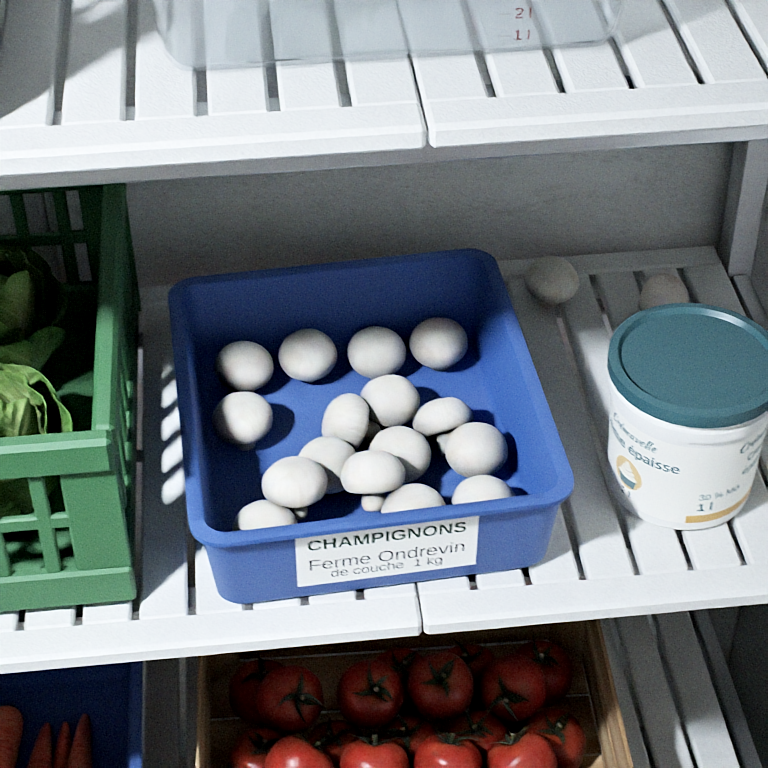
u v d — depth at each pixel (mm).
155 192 1447
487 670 1577
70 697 1645
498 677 1564
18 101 931
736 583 1205
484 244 1526
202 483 1181
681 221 1536
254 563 1155
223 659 1657
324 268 1367
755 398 1169
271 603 1194
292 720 1546
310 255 1511
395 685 1558
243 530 1132
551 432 1208
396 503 1204
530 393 1242
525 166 1475
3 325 1286
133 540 1216
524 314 1456
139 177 962
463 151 977
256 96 934
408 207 1489
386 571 1187
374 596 1199
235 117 915
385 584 1199
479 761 1501
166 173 963
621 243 1544
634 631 1717
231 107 925
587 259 1518
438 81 947
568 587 1203
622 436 1222
